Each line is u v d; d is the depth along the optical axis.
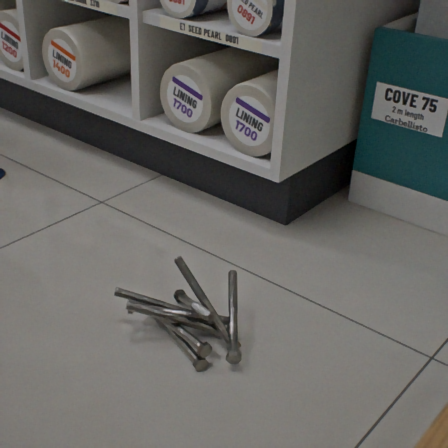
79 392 0.787
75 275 0.990
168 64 1.209
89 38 1.274
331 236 1.114
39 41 1.344
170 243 1.076
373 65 1.100
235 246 1.076
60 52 1.286
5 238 1.070
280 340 0.881
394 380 0.825
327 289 0.984
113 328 0.889
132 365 0.829
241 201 1.182
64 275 0.989
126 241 1.076
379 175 1.165
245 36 1.007
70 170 1.288
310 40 0.980
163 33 1.173
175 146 1.236
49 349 0.849
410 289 0.992
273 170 1.046
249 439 0.736
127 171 1.294
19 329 0.881
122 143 1.327
